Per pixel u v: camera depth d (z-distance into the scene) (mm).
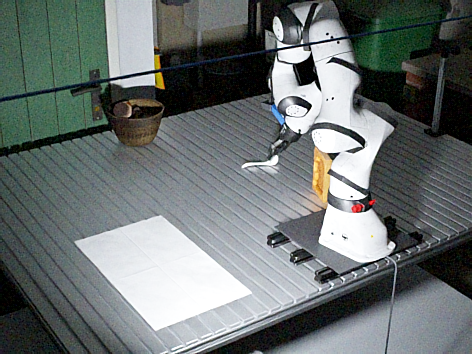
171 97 5411
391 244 2169
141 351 1815
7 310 3189
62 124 3003
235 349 2501
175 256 2184
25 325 2895
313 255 2138
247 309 1983
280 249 2224
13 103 2855
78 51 2922
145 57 3097
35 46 2818
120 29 2987
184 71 5400
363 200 2128
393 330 2899
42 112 2936
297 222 2290
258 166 2706
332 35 2029
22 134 2924
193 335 1872
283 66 2490
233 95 5609
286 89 2466
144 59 3098
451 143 2901
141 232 2297
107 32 2952
